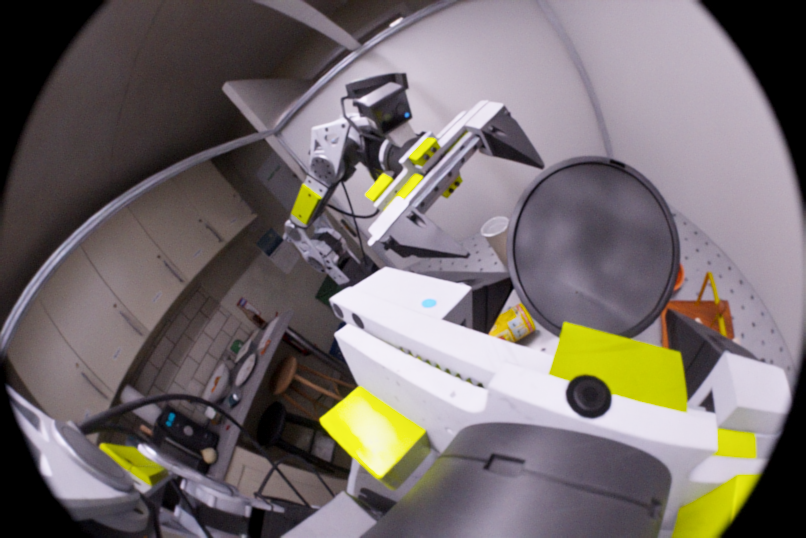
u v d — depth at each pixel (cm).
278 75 114.4
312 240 46.8
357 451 5.5
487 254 78.4
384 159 24.1
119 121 32.6
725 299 14.8
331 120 67.2
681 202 30.3
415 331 6.2
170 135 79.8
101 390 33.0
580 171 8.4
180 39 28.0
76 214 32.7
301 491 77.7
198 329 113.2
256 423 120.7
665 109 19.7
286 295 187.7
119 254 58.7
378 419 6.4
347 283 50.7
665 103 18.5
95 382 31.4
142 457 6.1
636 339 30.0
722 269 17.1
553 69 44.5
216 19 33.1
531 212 10.4
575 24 25.6
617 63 24.6
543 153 65.7
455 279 9.6
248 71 92.0
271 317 167.5
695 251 25.4
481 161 72.3
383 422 6.3
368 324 7.3
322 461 101.4
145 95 37.3
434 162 20.3
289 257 204.5
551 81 47.8
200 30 32.4
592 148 59.0
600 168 7.6
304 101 60.8
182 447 49.5
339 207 88.6
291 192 167.9
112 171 48.5
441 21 41.0
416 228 18.9
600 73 34.1
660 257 6.0
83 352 29.9
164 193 87.5
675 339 5.2
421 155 19.0
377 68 54.4
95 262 44.5
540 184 9.9
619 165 7.0
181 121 79.4
